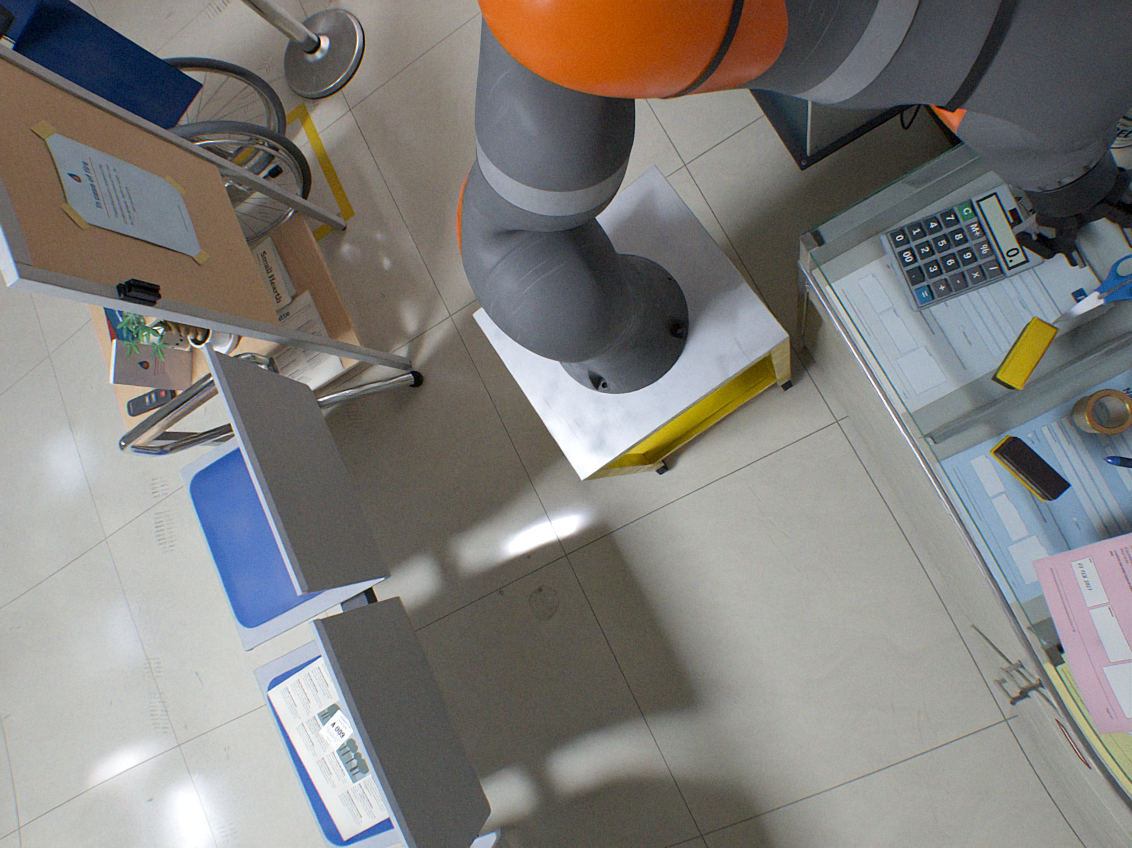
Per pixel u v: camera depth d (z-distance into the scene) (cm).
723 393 152.9
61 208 112.5
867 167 166.4
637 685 177.8
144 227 129.2
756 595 169.5
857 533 163.0
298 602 160.3
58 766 243.1
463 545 195.7
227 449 171.2
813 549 165.9
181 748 225.3
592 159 52.7
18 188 106.8
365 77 215.0
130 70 154.8
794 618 166.5
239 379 132.1
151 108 164.7
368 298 210.2
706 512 174.4
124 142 136.2
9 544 258.1
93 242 115.5
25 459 257.6
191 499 172.9
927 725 155.8
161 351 140.2
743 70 41.3
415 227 206.2
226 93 233.8
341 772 152.3
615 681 179.6
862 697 160.7
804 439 167.9
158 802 227.6
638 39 35.6
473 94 202.2
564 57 36.7
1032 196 63.5
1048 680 85.8
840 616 163.2
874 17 41.8
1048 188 60.2
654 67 37.7
